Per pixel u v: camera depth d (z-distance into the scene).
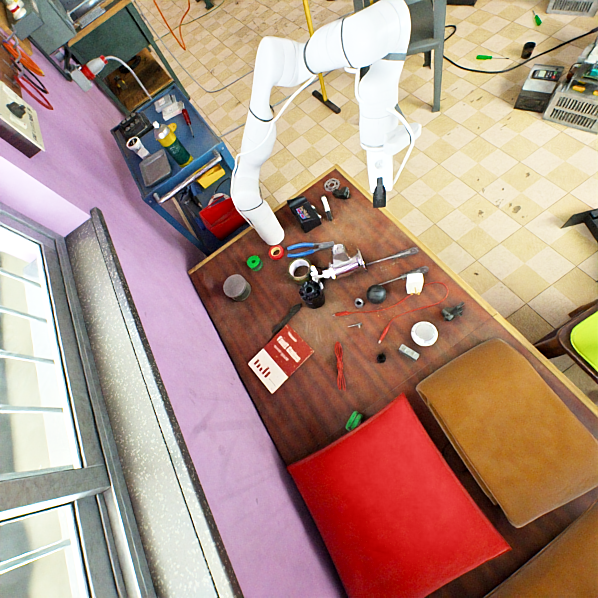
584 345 0.858
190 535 0.490
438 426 0.885
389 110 0.534
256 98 0.738
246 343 1.149
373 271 1.117
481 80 1.961
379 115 0.543
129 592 0.467
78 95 1.660
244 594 0.495
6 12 1.332
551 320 1.358
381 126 0.558
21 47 1.269
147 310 0.822
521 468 0.734
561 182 1.574
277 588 0.574
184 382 0.756
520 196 1.606
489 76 1.956
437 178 1.781
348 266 1.062
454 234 1.628
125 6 2.139
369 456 0.796
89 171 1.088
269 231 1.191
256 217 1.102
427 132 1.923
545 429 0.751
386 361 0.990
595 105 1.521
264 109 0.750
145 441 0.571
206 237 1.697
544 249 1.476
